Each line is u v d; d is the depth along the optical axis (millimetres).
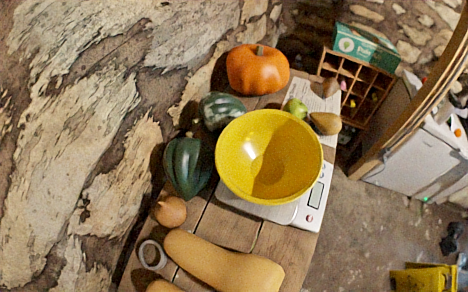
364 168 1133
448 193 841
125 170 312
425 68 799
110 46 194
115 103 245
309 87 567
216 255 257
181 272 290
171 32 294
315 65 1345
